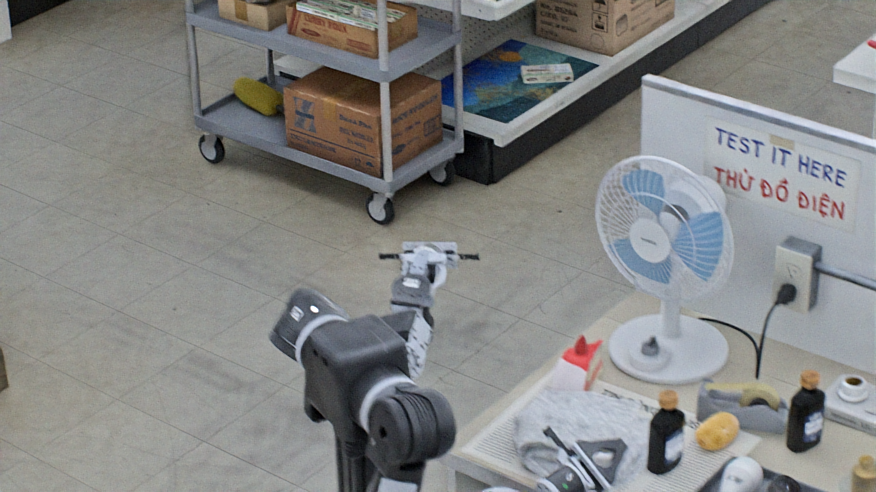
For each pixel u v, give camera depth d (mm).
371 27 5418
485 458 3077
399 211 5653
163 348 5036
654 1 6260
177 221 5639
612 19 6073
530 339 5025
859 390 3113
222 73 6543
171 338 5078
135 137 6135
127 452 4628
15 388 4883
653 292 3247
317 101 5546
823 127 3123
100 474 4550
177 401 4818
